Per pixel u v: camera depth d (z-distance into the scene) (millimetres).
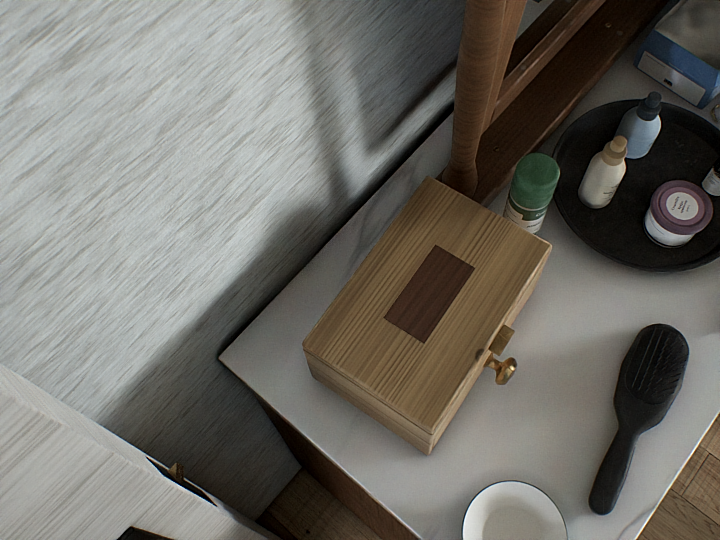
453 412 797
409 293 766
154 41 498
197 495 676
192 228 679
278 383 854
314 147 775
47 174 493
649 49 986
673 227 860
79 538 500
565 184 949
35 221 510
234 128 636
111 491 492
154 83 522
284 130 705
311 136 755
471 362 734
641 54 1002
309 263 917
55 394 663
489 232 793
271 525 1599
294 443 1212
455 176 860
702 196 877
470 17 634
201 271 741
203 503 672
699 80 960
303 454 1257
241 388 1036
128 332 699
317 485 1631
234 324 885
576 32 1018
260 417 1187
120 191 564
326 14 643
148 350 752
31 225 509
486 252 784
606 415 827
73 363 656
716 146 959
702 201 875
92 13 443
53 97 457
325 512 1607
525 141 946
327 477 1268
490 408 835
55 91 456
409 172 968
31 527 434
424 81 902
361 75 762
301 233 881
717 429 1655
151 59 506
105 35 461
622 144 830
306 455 1225
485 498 776
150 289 684
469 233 794
